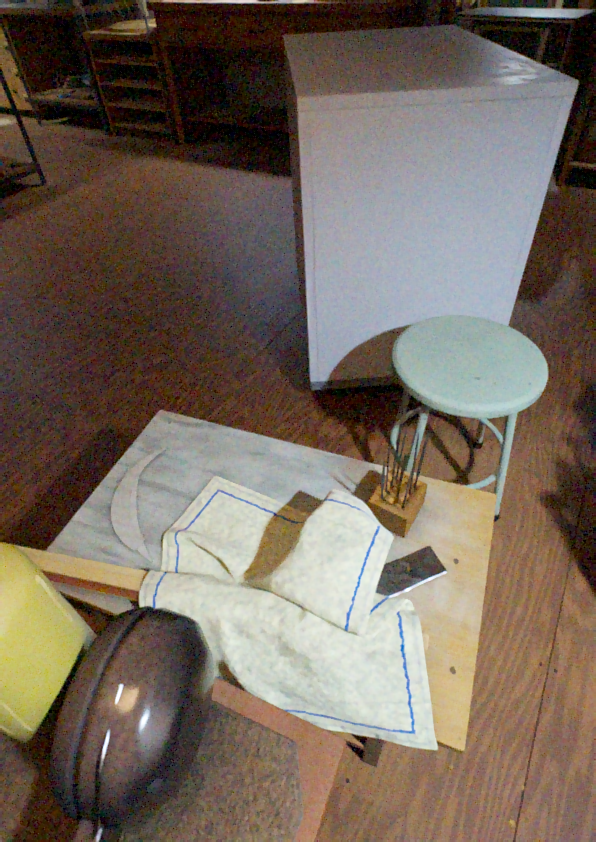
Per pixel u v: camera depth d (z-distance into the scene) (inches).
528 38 108.07
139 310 86.57
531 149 44.89
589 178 123.35
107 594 29.81
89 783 8.98
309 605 24.88
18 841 10.65
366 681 24.32
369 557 26.42
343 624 23.96
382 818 35.77
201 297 88.81
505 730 39.40
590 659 42.95
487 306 56.67
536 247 97.90
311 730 12.37
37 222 116.70
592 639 44.15
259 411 67.06
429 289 54.58
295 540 27.83
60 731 9.33
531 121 43.24
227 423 65.66
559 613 46.08
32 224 115.98
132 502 34.52
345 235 49.54
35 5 150.69
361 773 37.75
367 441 62.43
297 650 24.83
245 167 138.43
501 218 49.35
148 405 68.79
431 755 38.40
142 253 102.46
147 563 31.22
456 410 40.82
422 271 52.96
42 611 9.15
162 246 104.40
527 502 54.94
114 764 8.99
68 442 64.27
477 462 59.31
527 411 65.13
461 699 25.01
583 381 68.94
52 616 9.49
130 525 33.02
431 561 30.54
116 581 28.67
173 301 88.23
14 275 98.00
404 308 56.11
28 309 88.45
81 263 100.45
